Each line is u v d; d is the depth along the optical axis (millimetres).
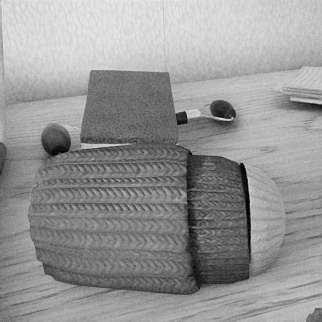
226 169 131
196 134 268
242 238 121
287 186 203
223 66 400
